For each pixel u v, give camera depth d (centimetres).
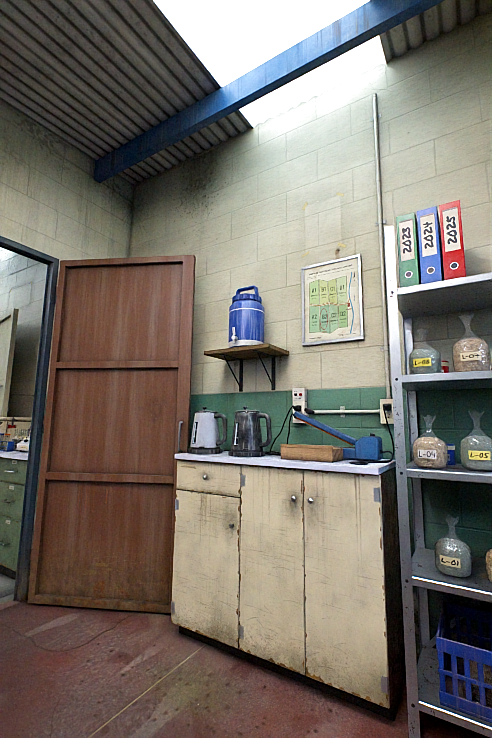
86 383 221.8
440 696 118.1
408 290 138.4
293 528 148.2
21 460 239.5
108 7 168.9
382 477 137.2
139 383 217.8
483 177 164.0
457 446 155.2
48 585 205.9
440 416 160.1
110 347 223.6
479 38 172.9
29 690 138.5
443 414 159.6
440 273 136.4
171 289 224.7
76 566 205.7
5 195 214.9
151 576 200.1
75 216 253.1
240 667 153.0
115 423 215.8
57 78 203.6
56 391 223.1
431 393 163.2
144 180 293.9
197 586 168.8
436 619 150.9
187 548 174.7
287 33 180.3
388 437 170.3
